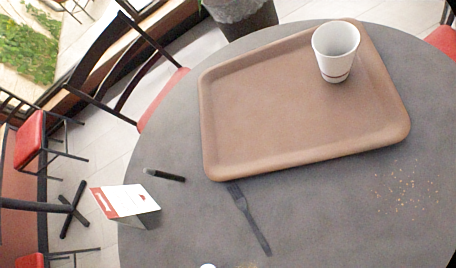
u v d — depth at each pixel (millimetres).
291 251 390
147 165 598
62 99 1861
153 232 524
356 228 359
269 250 405
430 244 300
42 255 1168
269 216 427
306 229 392
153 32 1781
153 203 540
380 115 395
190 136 567
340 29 386
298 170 431
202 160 530
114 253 1465
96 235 1586
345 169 396
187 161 547
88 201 1734
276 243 405
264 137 479
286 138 458
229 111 538
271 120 485
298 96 476
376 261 329
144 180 586
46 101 1969
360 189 375
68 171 1980
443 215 304
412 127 367
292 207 414
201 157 534
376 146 367
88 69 862
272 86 510
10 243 1506
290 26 545
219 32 1700
